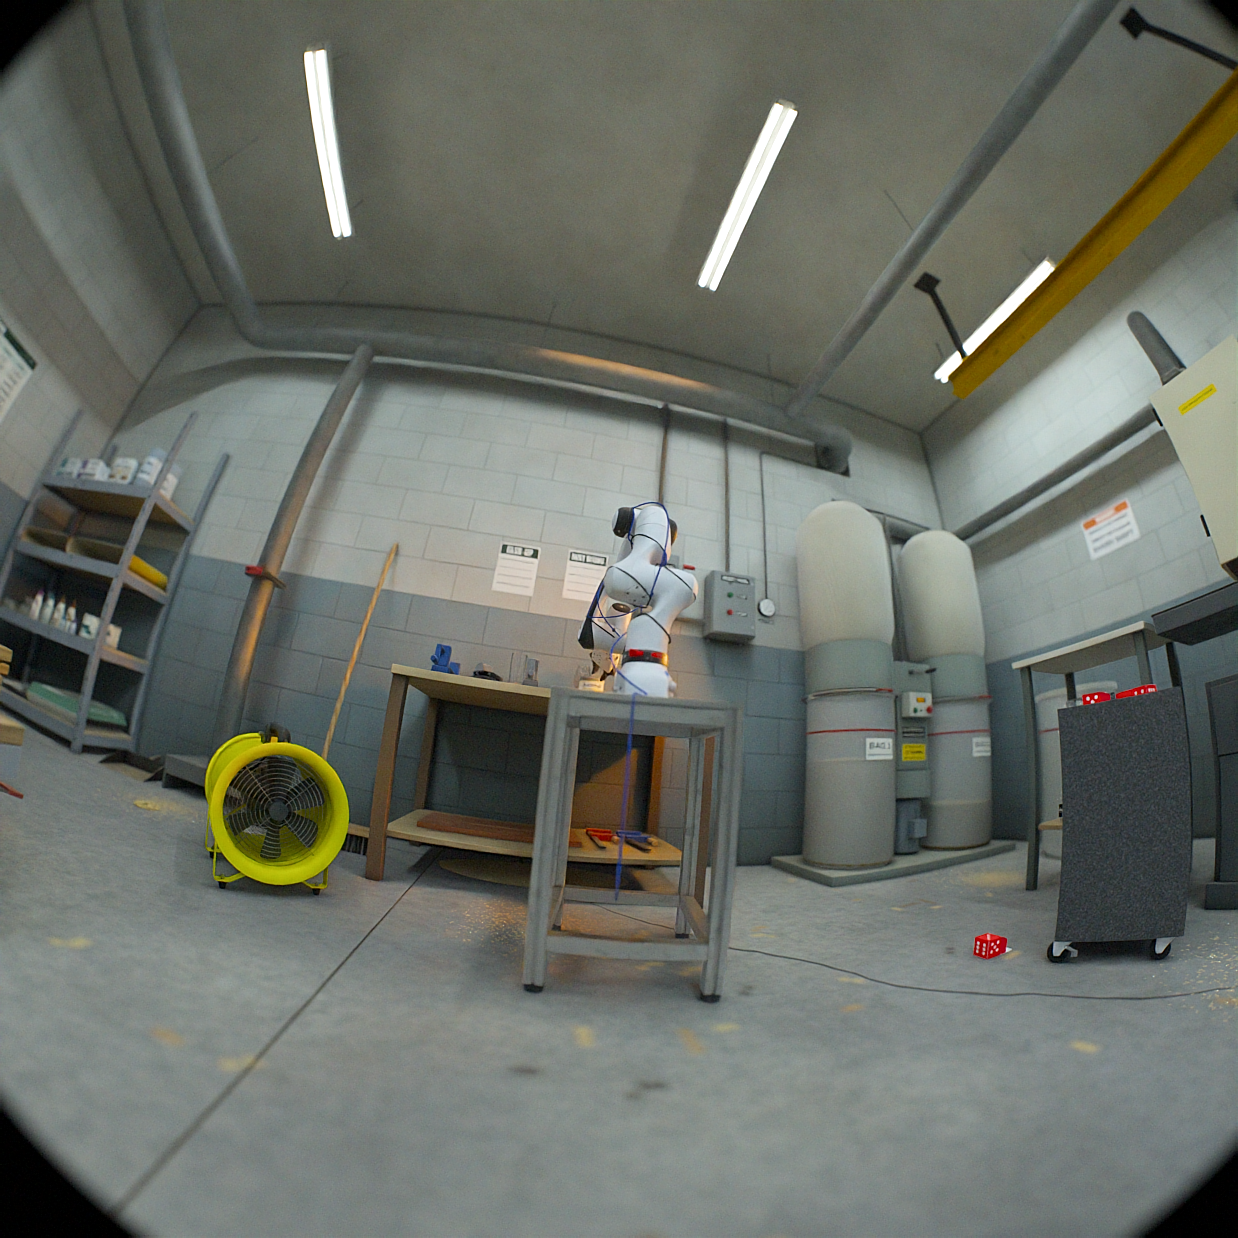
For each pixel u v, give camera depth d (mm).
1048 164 1342
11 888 263
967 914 1105
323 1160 192
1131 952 521
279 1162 162
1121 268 1594
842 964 892
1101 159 1146
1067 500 2227
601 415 2930
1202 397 751
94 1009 201
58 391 1427
